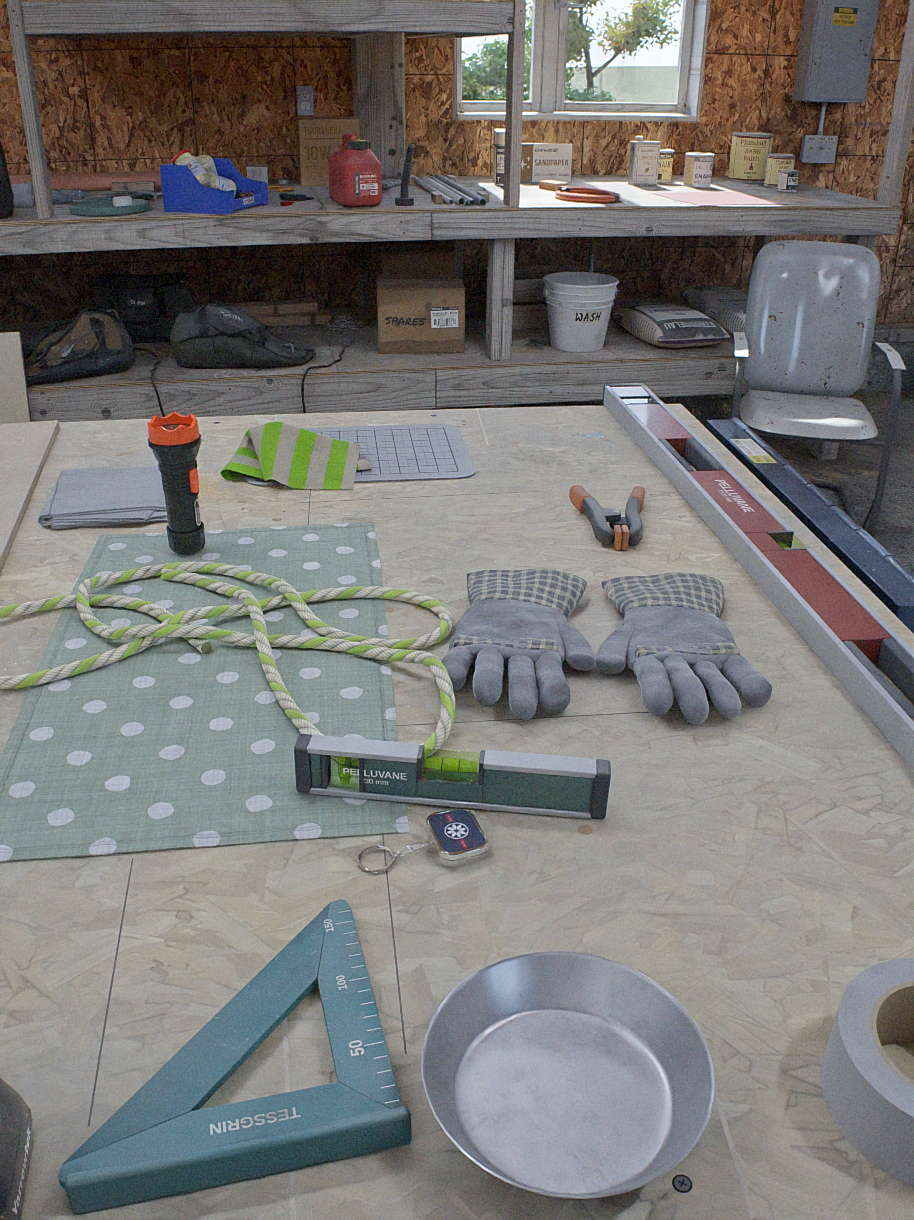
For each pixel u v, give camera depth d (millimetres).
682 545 1172
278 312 4228
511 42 3233
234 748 822
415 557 1138
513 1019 579
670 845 729
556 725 858
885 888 690
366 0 3078
